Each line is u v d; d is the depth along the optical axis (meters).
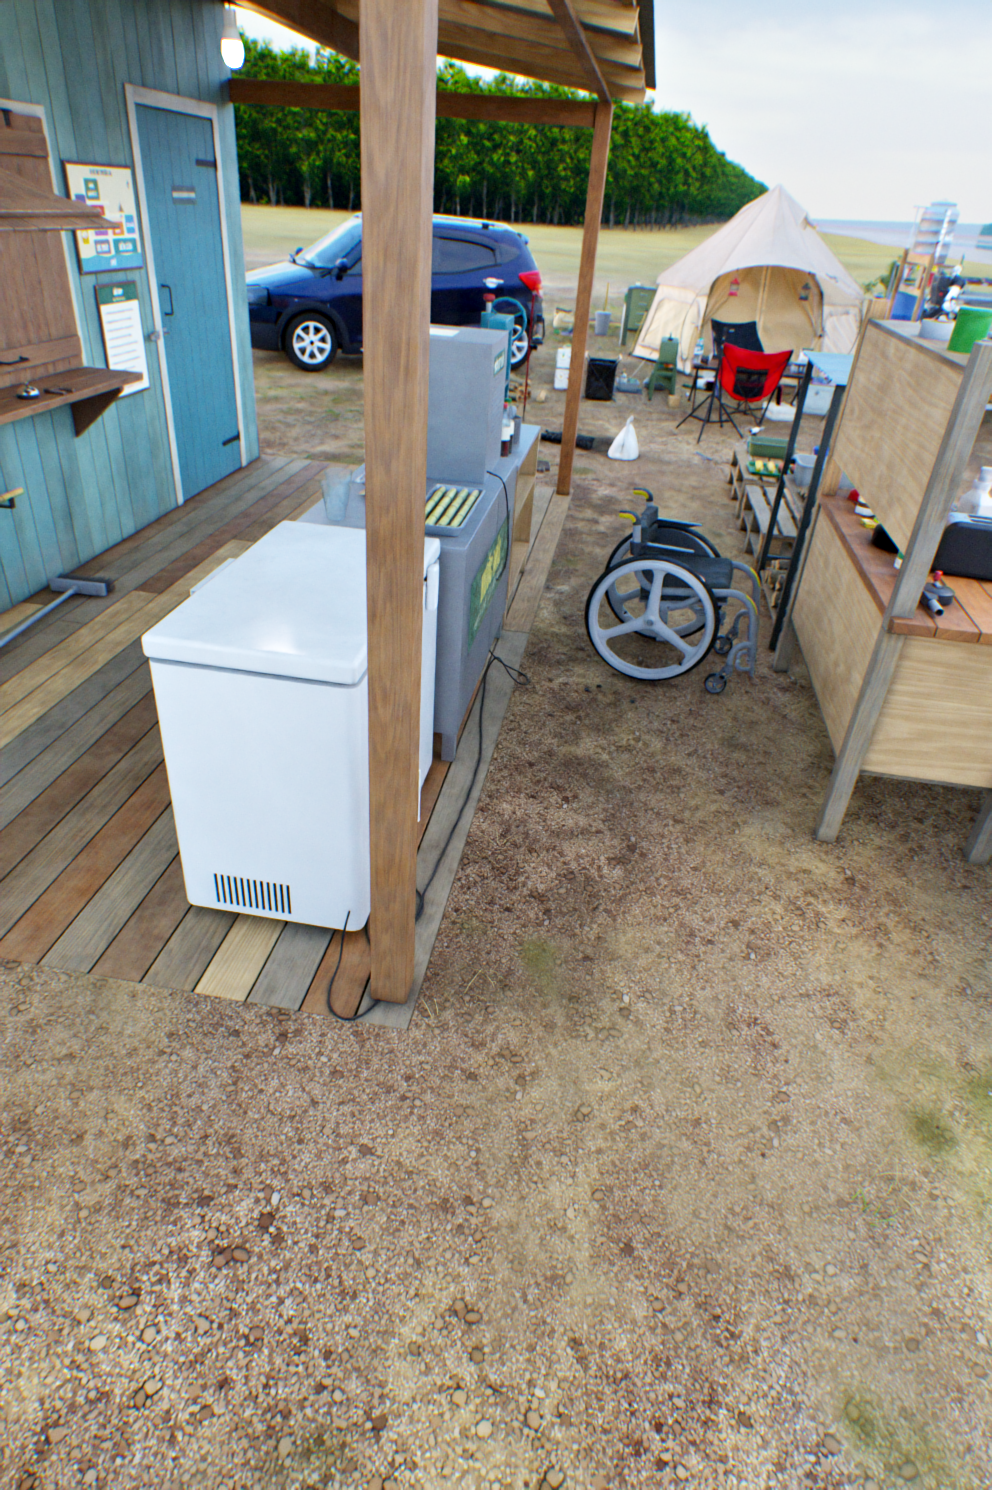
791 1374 1.608
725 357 8.444
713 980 2.424
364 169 1.320
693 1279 1.740
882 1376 1.615
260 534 5.242
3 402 3.639
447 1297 1.681
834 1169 1.963
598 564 5.188
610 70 4.450
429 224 1.402
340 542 2.658
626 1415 1.536
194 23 4.975
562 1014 2.287
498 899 2.646
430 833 2.899
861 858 2.938
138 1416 1.487
